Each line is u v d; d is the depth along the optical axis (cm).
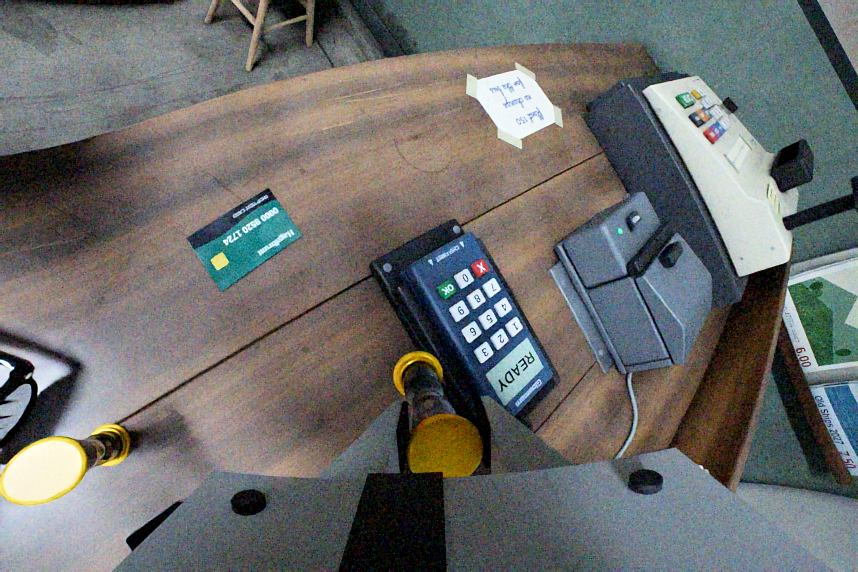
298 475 28.9
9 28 96.2
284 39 145.0
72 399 22.2
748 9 74.6
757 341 59.5
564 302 48.5
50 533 20.0
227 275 30.3
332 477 10.2
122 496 22.1
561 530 5.1
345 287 35.4
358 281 36.2
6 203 22.9
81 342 23.3
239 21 136.4
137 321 25.8
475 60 53.4
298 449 29.6
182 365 26.8
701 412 54.2
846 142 72.7
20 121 91.6
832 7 66.4
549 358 41.0
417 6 145.0
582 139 61.1
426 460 14.1
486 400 16.5
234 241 31.2
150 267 27.2
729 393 53.4
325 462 30.3
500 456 11.6
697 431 51.1
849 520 98.3
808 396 93.1
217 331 28.9
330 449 30.8
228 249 30.8
